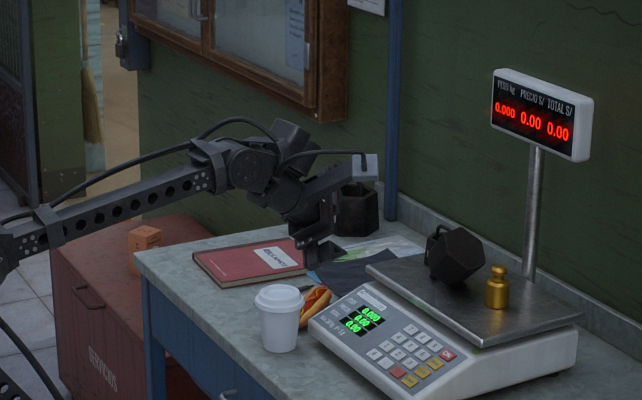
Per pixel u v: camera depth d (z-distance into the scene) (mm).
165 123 3802
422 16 2472
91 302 3224
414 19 2500
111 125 6349
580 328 2154
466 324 1893
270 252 2427
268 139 1714
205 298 2255
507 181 2314
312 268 1797
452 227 2469
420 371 1862
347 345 1982
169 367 2829
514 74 2015
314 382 1956
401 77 2579
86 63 5256
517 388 1943
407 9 2516
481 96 2342
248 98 3249
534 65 2185
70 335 3464
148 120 3929
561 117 1911
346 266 2385
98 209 1562
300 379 1965
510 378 1905
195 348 2263
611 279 2094
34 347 3935
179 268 2385
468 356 1860
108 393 3229
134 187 1608
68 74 5095
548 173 2201
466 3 2333
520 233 2304
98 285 3186
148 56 3819
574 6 2062
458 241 2007
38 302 4265
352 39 2730
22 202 5172
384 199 2645
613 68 2003
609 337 2093
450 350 1886
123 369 3075
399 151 2634
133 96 6901
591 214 2114
